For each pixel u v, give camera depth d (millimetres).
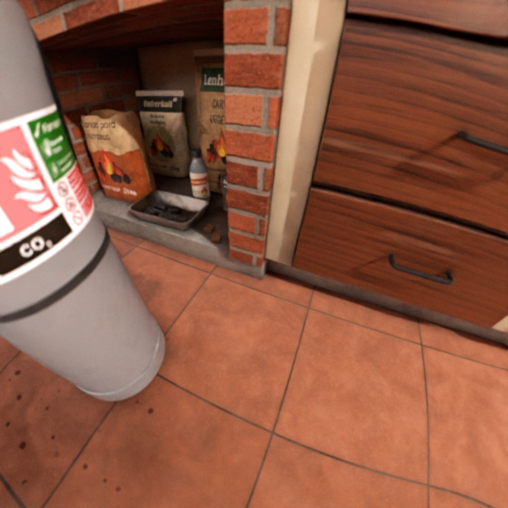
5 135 130
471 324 522
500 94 209
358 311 600
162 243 759
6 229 152
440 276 407
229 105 363
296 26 269
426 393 433
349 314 592
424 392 435
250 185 452
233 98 353
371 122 300
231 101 357
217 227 738
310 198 419
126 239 792
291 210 475
